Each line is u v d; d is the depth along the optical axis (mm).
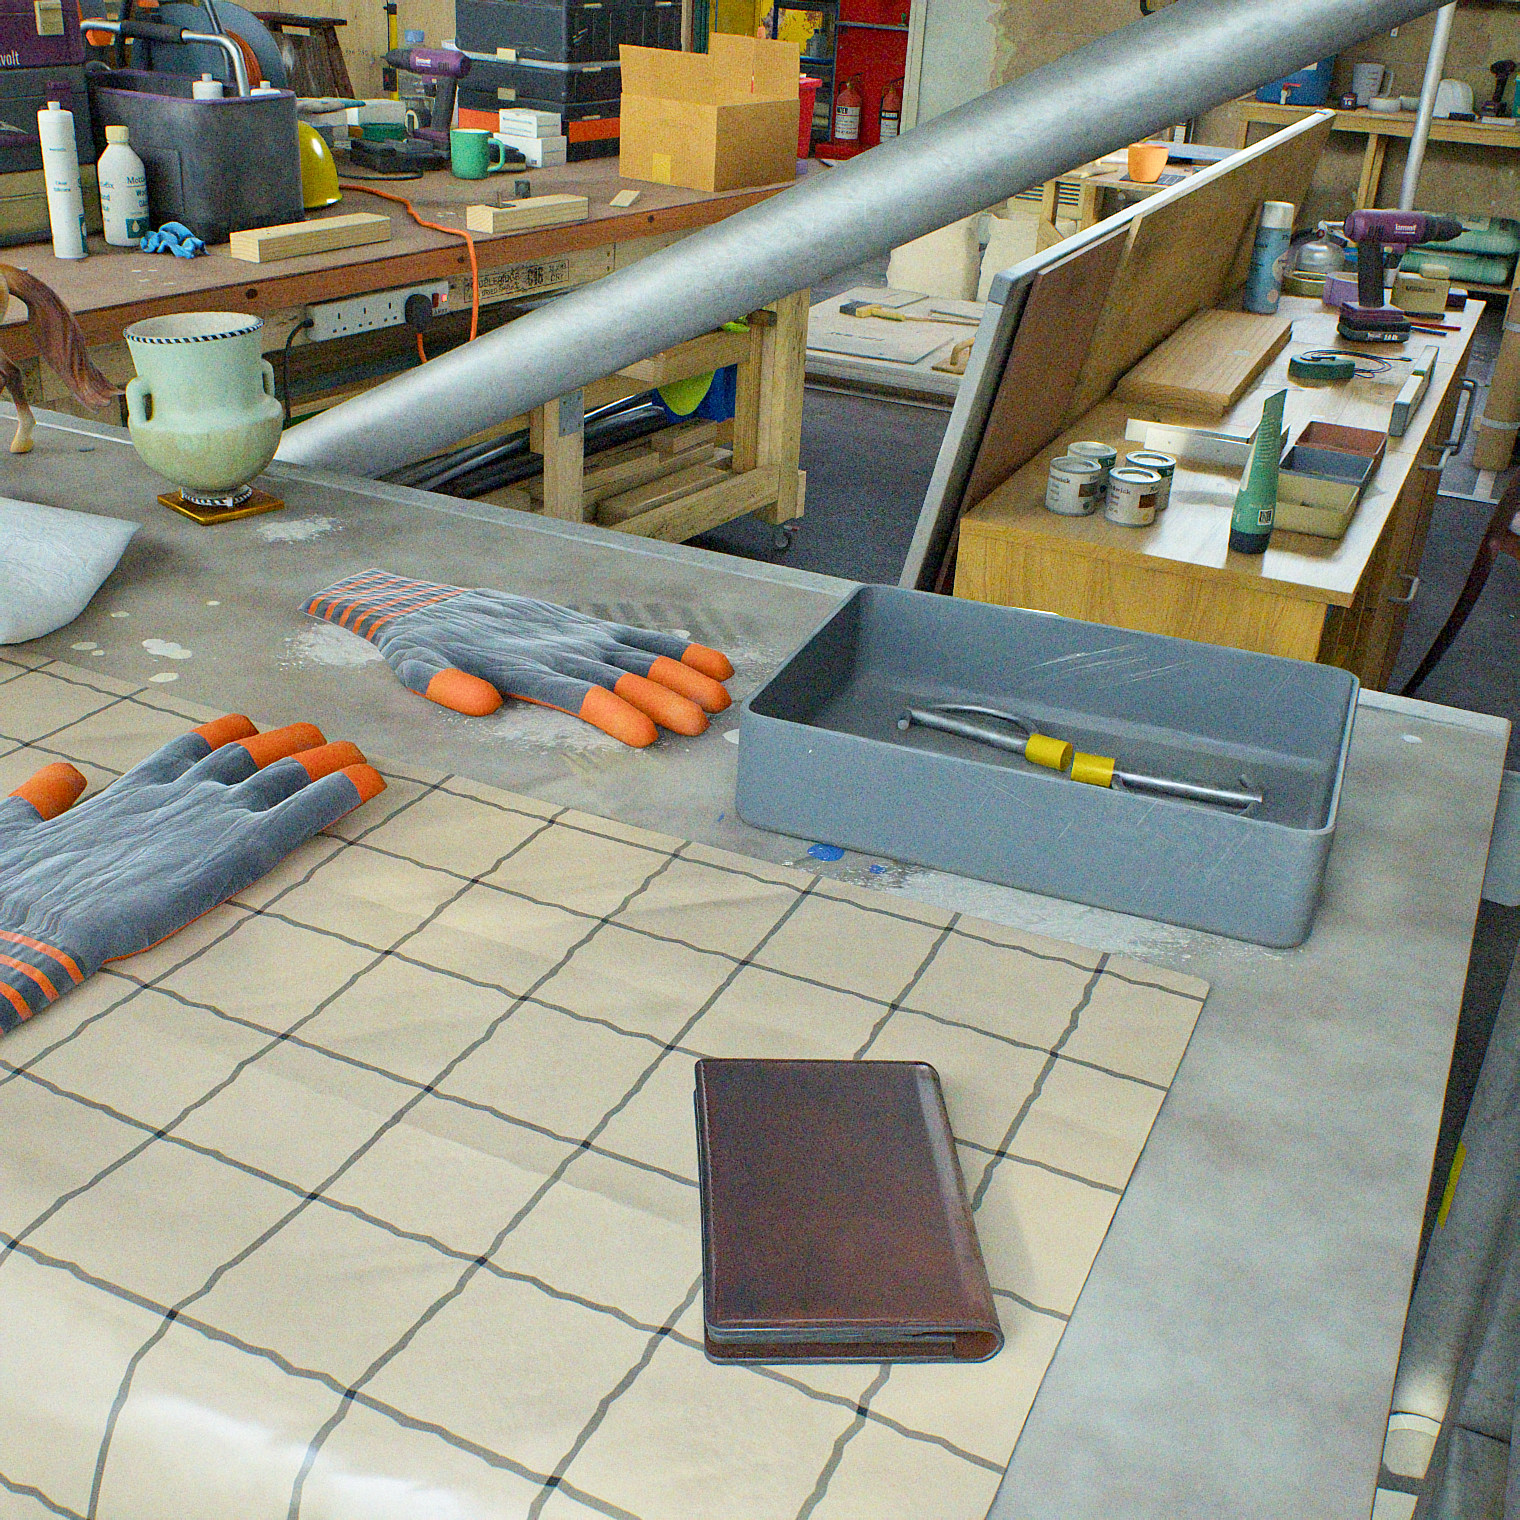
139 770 650
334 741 726
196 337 907
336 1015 550
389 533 957
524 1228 468
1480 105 7593
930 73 8545
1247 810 692
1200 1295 460
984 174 847
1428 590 4476
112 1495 414
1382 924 637
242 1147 491
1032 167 840
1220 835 603
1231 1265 471
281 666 791
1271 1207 493
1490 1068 982
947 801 636
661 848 657
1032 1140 511
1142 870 619
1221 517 2169
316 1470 397
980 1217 481
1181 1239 479
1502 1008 971
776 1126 490
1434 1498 772
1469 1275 1025
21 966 541
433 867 633
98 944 557
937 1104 504
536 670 758
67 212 2673
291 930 592
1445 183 7769
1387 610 2912
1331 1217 491
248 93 2839
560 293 4139
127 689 757
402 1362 419
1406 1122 532
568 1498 388
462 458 3936
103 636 811
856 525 4702
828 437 5454
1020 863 636
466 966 577
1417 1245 482
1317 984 598
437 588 855
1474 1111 1000
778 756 655
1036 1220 481
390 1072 525
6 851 596
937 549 2194
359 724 741
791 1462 400
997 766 624
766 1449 403
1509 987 964
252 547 926
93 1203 463
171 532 941
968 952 602
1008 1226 479
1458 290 3490
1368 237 3055
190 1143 491
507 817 672
